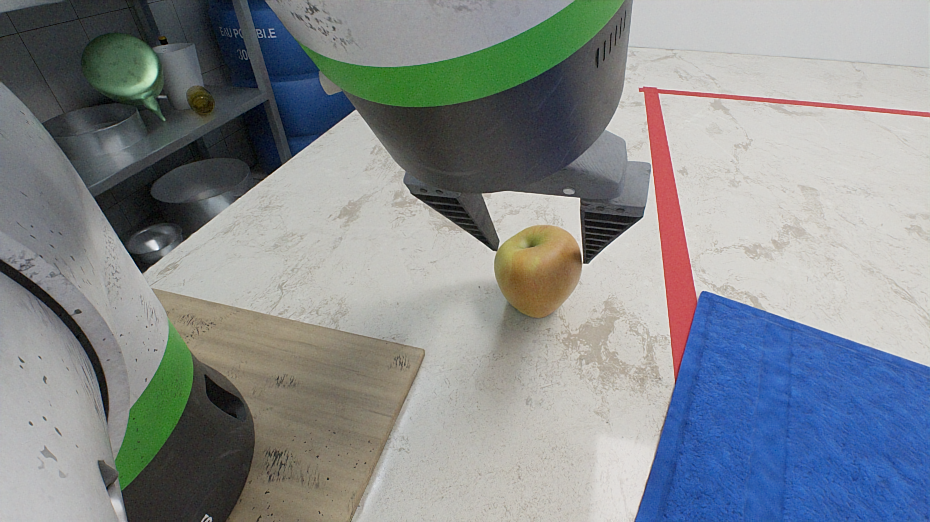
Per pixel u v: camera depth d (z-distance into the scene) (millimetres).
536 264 309
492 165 137
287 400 287
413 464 261
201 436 221
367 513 240
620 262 407
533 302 321
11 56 1242
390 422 275
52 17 1324
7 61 1235
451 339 337
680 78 841
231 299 376
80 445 70
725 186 514
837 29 907
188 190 1820
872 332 335
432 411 289
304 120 1848
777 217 462
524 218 467
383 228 456
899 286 375
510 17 87
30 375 68
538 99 114
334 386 295
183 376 214
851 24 895
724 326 337
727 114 693
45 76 1334
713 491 241
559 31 96
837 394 288
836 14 892
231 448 239
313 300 373
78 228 121
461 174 144
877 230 441
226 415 247
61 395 73
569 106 123
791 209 474
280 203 499
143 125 1319
